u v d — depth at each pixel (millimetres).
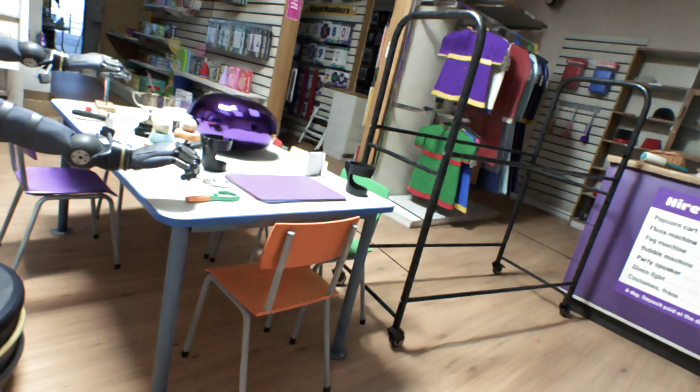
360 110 5077
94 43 11229
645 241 2090
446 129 3364
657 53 4124
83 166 835
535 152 2446
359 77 7116
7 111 755
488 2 3368
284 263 1018
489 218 4068
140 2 6798
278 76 4170
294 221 1152
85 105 1776
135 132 1466
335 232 1115
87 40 11103
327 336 1290
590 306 2310
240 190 1137
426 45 3387
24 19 2869
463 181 3366
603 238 2224
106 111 1746
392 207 1347
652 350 2109
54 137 793
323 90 5754
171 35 5646
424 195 3510
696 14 4056
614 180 2049
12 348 1038
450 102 3880
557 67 4964
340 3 5483
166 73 5797
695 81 3869
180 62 5501
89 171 1770
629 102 4456
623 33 4494
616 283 2184
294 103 6020
